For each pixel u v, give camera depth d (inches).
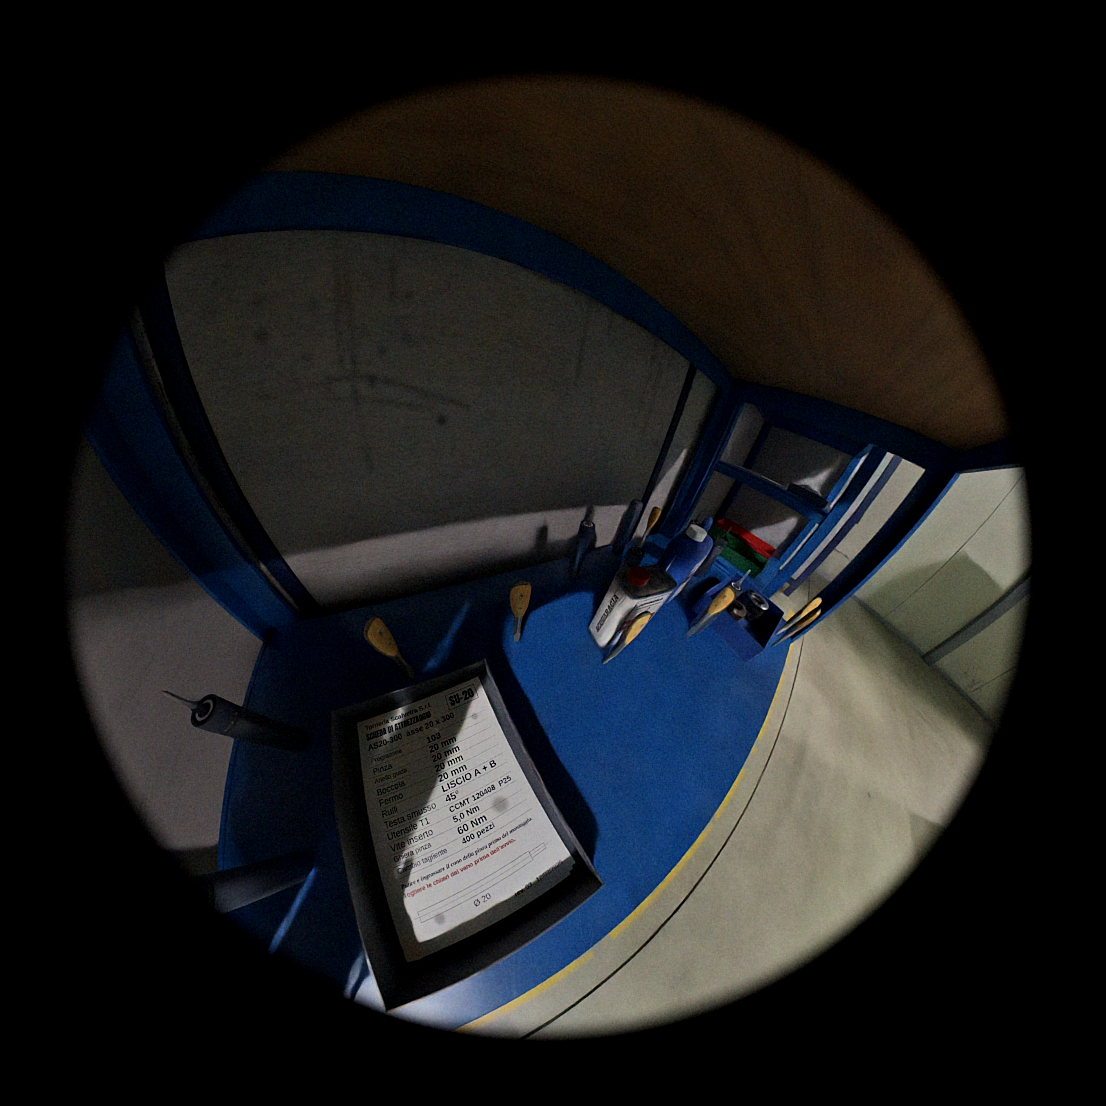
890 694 16.29
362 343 7.13
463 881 4.51
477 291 7.89
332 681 10.29
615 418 17.82
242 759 4.89
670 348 15.06
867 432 9.96
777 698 19.16
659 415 19.92
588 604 19.75
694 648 16.82
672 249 5.61
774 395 16.68
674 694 13.37
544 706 12.19
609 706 12.55
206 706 3.10
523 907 4.00
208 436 4.85
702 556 16.55
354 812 5.46
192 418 3.93
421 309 7.41
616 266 8.07
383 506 13.11
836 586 15.06
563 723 11.46
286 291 3.82
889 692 16.65
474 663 12.04
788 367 11.35
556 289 9.21
